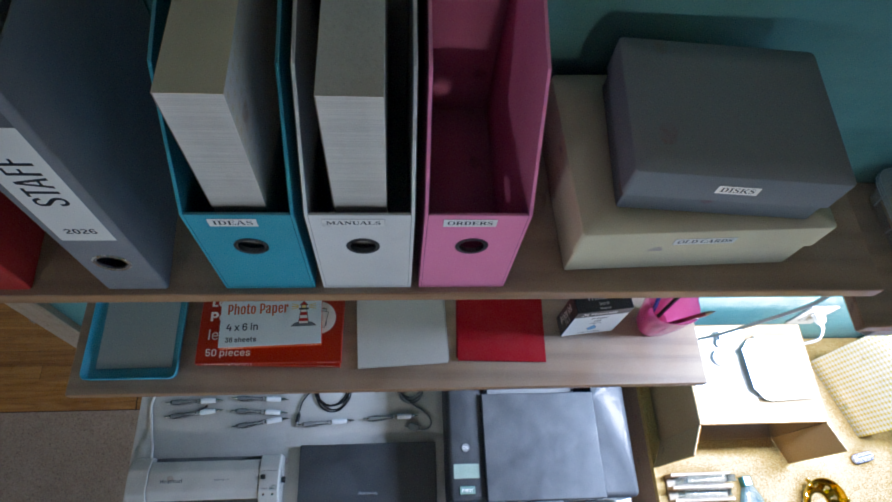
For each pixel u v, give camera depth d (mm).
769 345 1401
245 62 421
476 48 640
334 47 390
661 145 531
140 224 541
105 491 2064
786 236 598
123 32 524
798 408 1351
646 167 519
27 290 594
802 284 660
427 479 1423
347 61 385
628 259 630
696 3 610
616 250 598
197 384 976
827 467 1524
